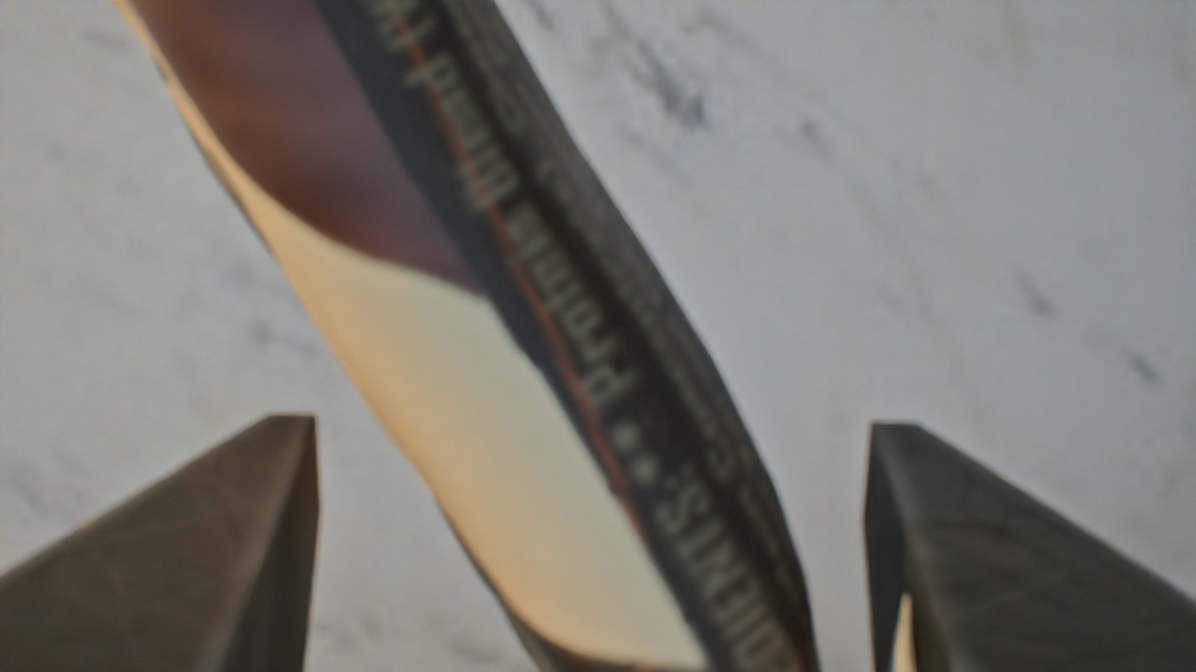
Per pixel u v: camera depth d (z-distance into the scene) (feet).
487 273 0.344
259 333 1.024
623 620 0.352
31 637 0.314
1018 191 1.039
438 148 0.341
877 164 1.037
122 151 1.023
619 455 0.350
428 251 0.342
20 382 1.019
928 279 1.037
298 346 1.025
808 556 1.032
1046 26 1.041
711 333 1.032
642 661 0.353
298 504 0.387
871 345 1.035
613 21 1.033
